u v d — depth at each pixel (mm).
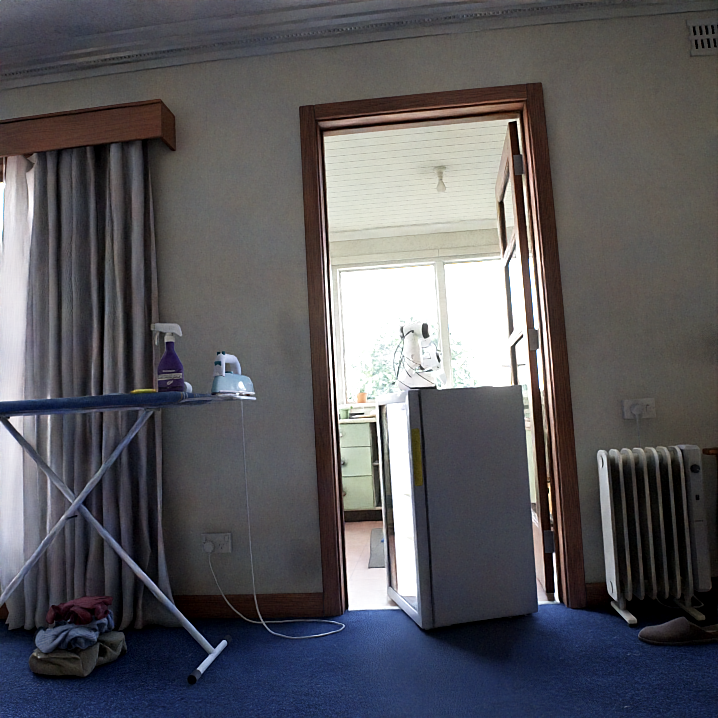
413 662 1961
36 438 2529
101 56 2752
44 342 2619
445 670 1883
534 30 2604
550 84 2578
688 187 2485
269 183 2669
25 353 2626
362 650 2090
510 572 2314
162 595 2092
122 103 2600
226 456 2590
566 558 2405
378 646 2119
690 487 2204
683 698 1585
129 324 2616
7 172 2708
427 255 5225
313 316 2584
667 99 2522
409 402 2298
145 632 2382
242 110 2710
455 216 5032
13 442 2561
